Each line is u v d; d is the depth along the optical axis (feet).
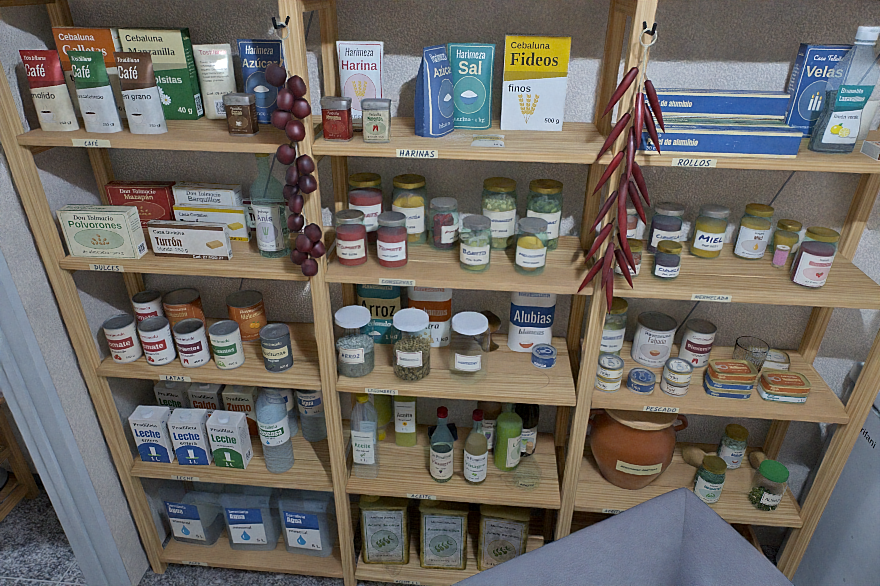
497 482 5.604
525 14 4.391
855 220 4.726
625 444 5.183
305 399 5.779
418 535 6.584
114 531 5.855
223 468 5.733
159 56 4.386
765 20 4.267
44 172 4.704
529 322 5.258
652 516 4.262
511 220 4.725
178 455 5.703
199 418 5.551
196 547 6.423
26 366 4.725
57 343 4.942
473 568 6.224
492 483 5.592
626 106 3.658
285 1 3.547
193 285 5.815
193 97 4.532
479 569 6.194
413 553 6.385
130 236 4.559
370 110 3.925
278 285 5.725
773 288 4.303
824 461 4.953
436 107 4.066
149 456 5.760
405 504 5.902
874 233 4.946
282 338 4.961
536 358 5.161
